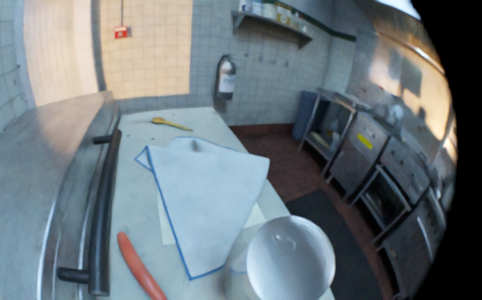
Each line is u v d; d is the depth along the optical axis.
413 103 0.490
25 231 0.107
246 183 0.311
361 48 1.041
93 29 1.068
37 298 0.058
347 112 1.623
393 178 0.698
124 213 0.270
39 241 0.105
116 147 0.282
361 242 0.848
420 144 0.461
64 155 0.215
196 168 0.344
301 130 2.084
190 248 0.226
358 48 1.090
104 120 0.391
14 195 0.139
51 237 0.121
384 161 0.768
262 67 1.679
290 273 0.106
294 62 1.684
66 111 0.355
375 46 0.797
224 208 0.272
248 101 1.933
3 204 0.121
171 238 0.239
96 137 0.304
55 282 0.094
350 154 1.146
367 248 0.770
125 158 0.387
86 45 1.076
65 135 0.261
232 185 0.310
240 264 0.137
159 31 1.257
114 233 0.237
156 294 0.155
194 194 0.307
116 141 0.294
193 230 0.251
